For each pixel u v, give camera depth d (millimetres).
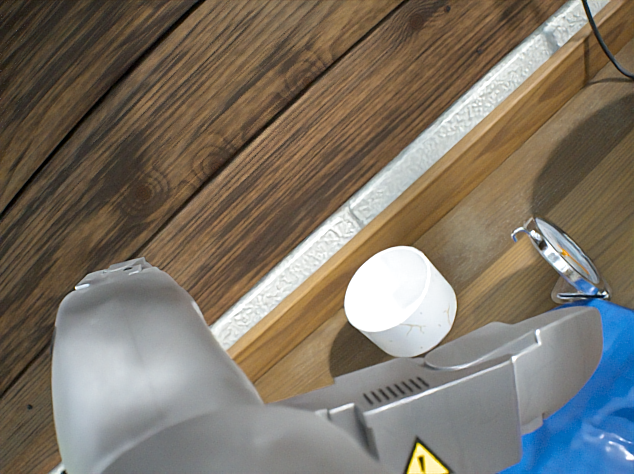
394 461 100
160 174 446
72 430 83
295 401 110
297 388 527
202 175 459
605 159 445
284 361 564
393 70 465
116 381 88
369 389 108
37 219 428
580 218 429
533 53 501
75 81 384
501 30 477
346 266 531
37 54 363
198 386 88
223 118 439
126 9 370
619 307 351
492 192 516
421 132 508
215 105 431
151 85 406
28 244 436
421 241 541
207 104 429
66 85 383
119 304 111
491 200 511
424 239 540
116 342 96
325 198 510
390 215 518
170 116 424
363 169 507
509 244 465
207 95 425
